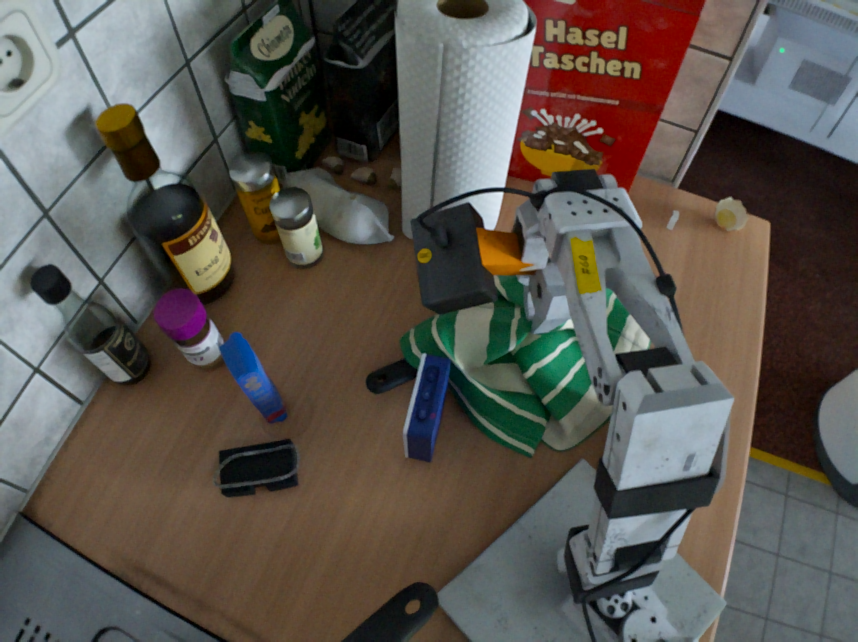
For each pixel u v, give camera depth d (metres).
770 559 1.243
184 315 0.462
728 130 2.012
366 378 0.505
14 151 0.354
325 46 0.698
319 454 0.495
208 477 0.484
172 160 0.527
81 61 0.381
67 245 0.437
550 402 0.494
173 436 0.503
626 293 0.315
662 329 0.295
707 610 0.410
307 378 0.532
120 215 0.486
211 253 0.519
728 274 0.591
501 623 0.412
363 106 0.597
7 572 0.429
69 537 0.453
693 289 0.581
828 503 1.304
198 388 0.527
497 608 0.418
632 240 0.319
